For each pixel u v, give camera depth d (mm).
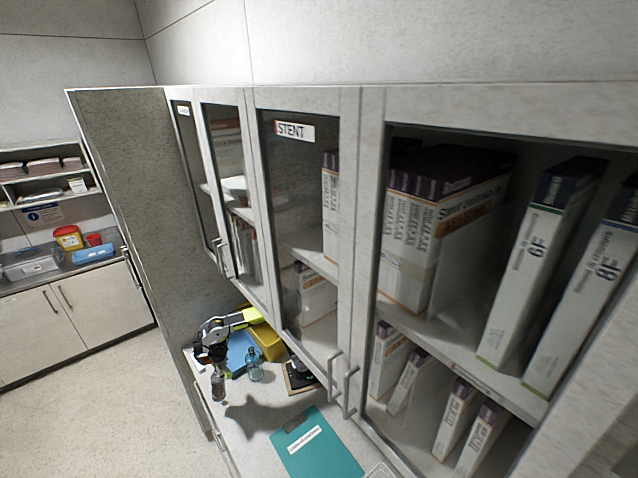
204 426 1940
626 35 432
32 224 2464
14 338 2232
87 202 2639
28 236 2478
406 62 713
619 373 256
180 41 1837
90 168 2349
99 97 1008
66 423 2149
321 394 1334
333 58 892
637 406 271
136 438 2044
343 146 438
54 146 2359
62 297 2325
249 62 1277
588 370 274
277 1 1009
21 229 2434
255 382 1397
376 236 449
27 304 2202
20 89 2141
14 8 1988
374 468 990
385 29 728
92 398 2316
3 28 1991
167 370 2523
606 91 208
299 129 523
